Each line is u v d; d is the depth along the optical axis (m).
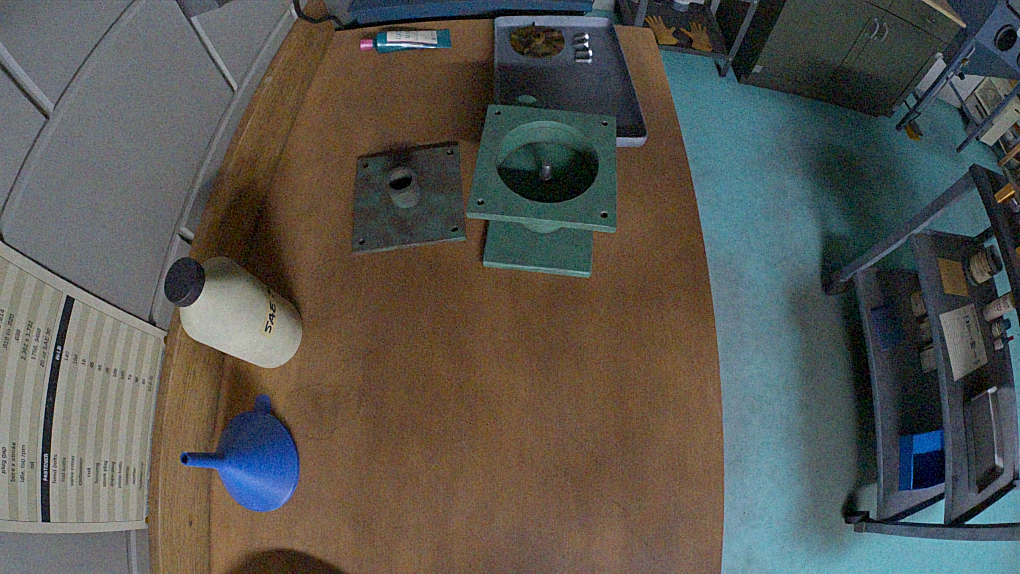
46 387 0.180
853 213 1.544
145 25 0.258
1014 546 0.756
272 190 0.518
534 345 0.436
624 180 0.515
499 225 0.477
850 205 1.561
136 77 0.267
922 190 1.619
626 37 0.632
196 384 0.370
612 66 0.596
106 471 0.230
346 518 0.364
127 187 0.283
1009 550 0.759
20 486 0.127
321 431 0.399
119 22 0.225
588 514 0.368
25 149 0.155
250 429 0.366
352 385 0.419
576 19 0.627
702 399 0.410
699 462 0.384
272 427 0.384
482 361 0.430
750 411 1.240
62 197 0.203
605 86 0.577
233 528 0.349
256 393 0.413
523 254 0.463
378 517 0.366
